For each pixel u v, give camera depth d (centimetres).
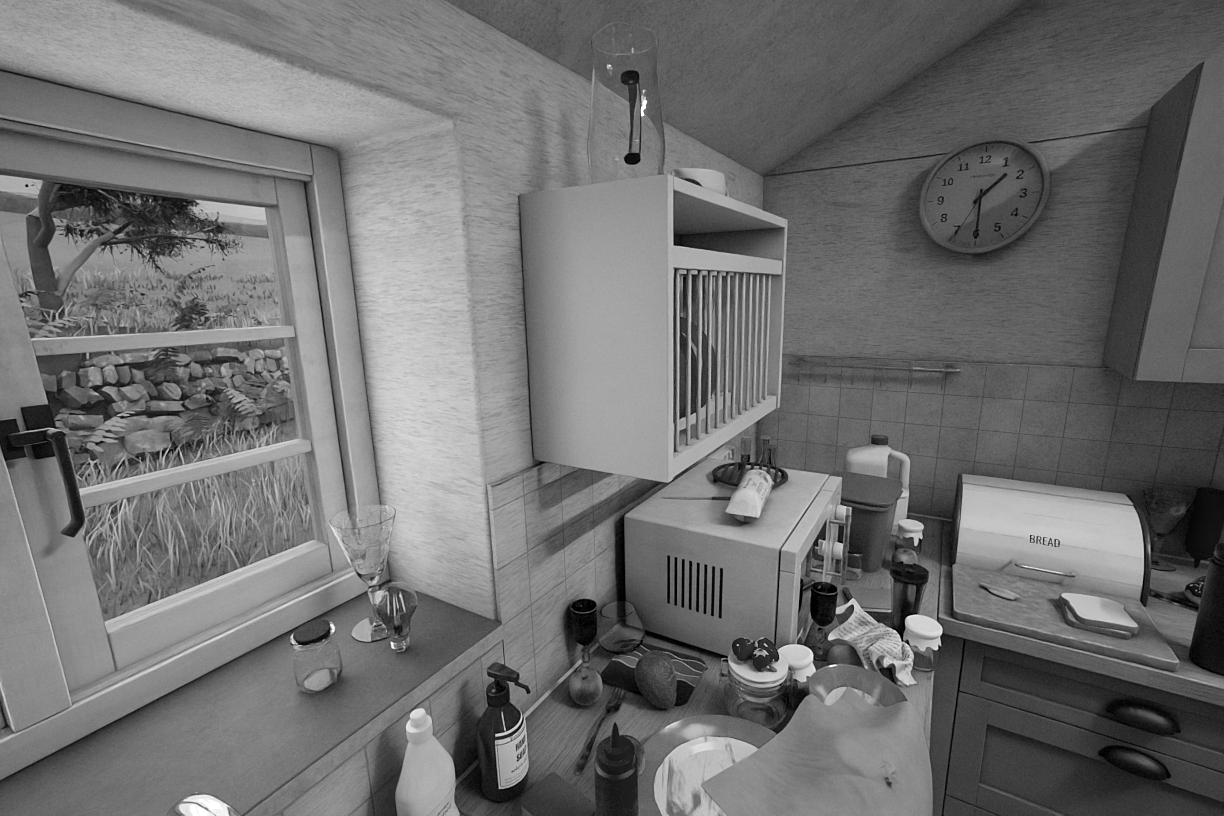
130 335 69.1
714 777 81.8
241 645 81.1
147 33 48.9
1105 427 149.6
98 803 58.5
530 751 89.2
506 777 79.2
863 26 118.7
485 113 76.8
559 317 84.5
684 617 112.8
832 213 174.3
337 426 93.7
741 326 106.1
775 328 125.7
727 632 108.3
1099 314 146.3
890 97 160.3
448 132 74.3
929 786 82.8
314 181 83.9
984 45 147.5
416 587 98.9
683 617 112.9
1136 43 133.7
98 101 62.8
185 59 54.0
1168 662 104.8
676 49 99.1
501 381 85.0
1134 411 146.0
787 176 178.9
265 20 52.5
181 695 73.6
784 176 179.4
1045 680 117.7
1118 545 129.2
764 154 165.3
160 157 69.2
